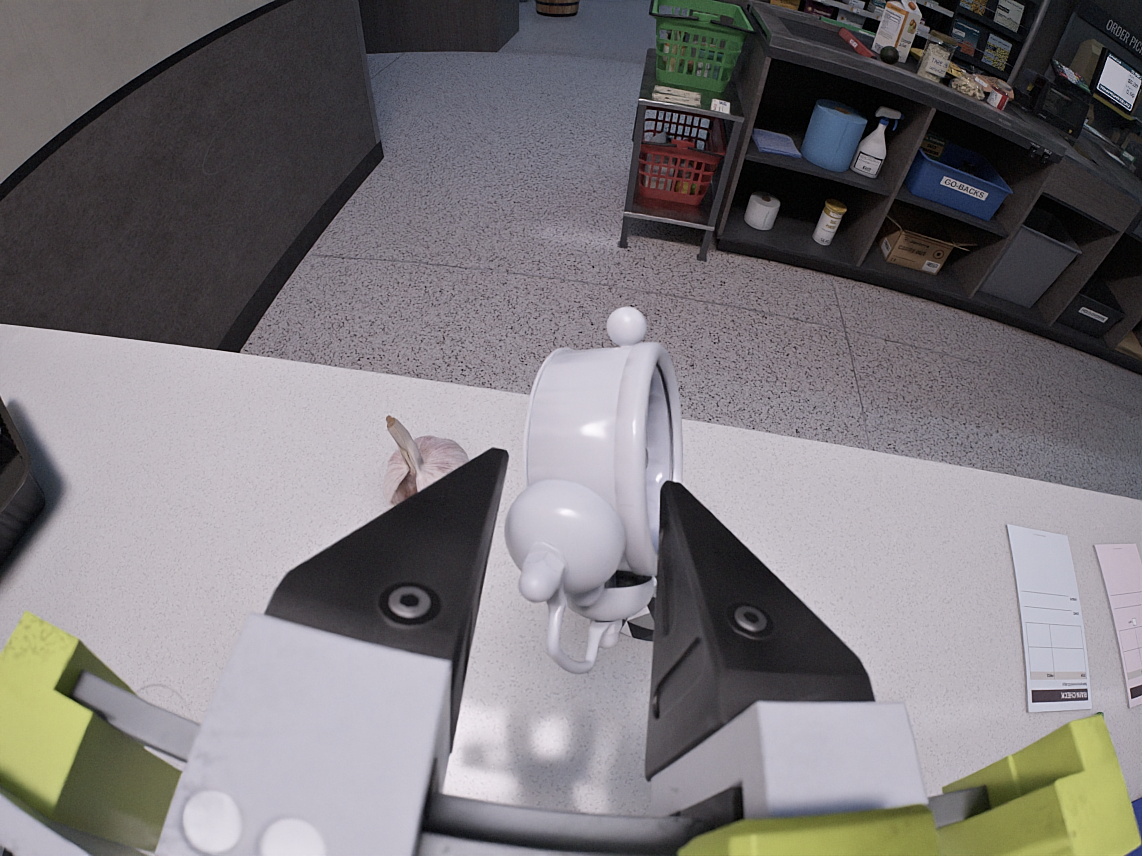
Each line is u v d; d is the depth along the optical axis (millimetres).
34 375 367
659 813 70
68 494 304
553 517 97
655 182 1839
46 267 765
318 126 1704
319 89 1629
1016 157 1435
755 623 75
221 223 1342
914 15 1223
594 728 259
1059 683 260
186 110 1049
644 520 105
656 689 88
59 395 356
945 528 334
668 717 78
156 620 265
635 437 103
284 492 324
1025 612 293
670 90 1516
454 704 63
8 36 456
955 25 2324
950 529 333
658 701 87
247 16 1121
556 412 112
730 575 86
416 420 362
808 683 65
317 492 326
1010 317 1887
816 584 309
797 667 67
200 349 391
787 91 1822
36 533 282
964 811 54
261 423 353
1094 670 265
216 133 1198
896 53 1268
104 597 267
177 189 1119
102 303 959
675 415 150
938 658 280
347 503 324
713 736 61
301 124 1596
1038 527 336
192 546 296
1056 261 1583
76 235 828
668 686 84
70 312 863
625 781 243
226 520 309
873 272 1828
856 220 1834
